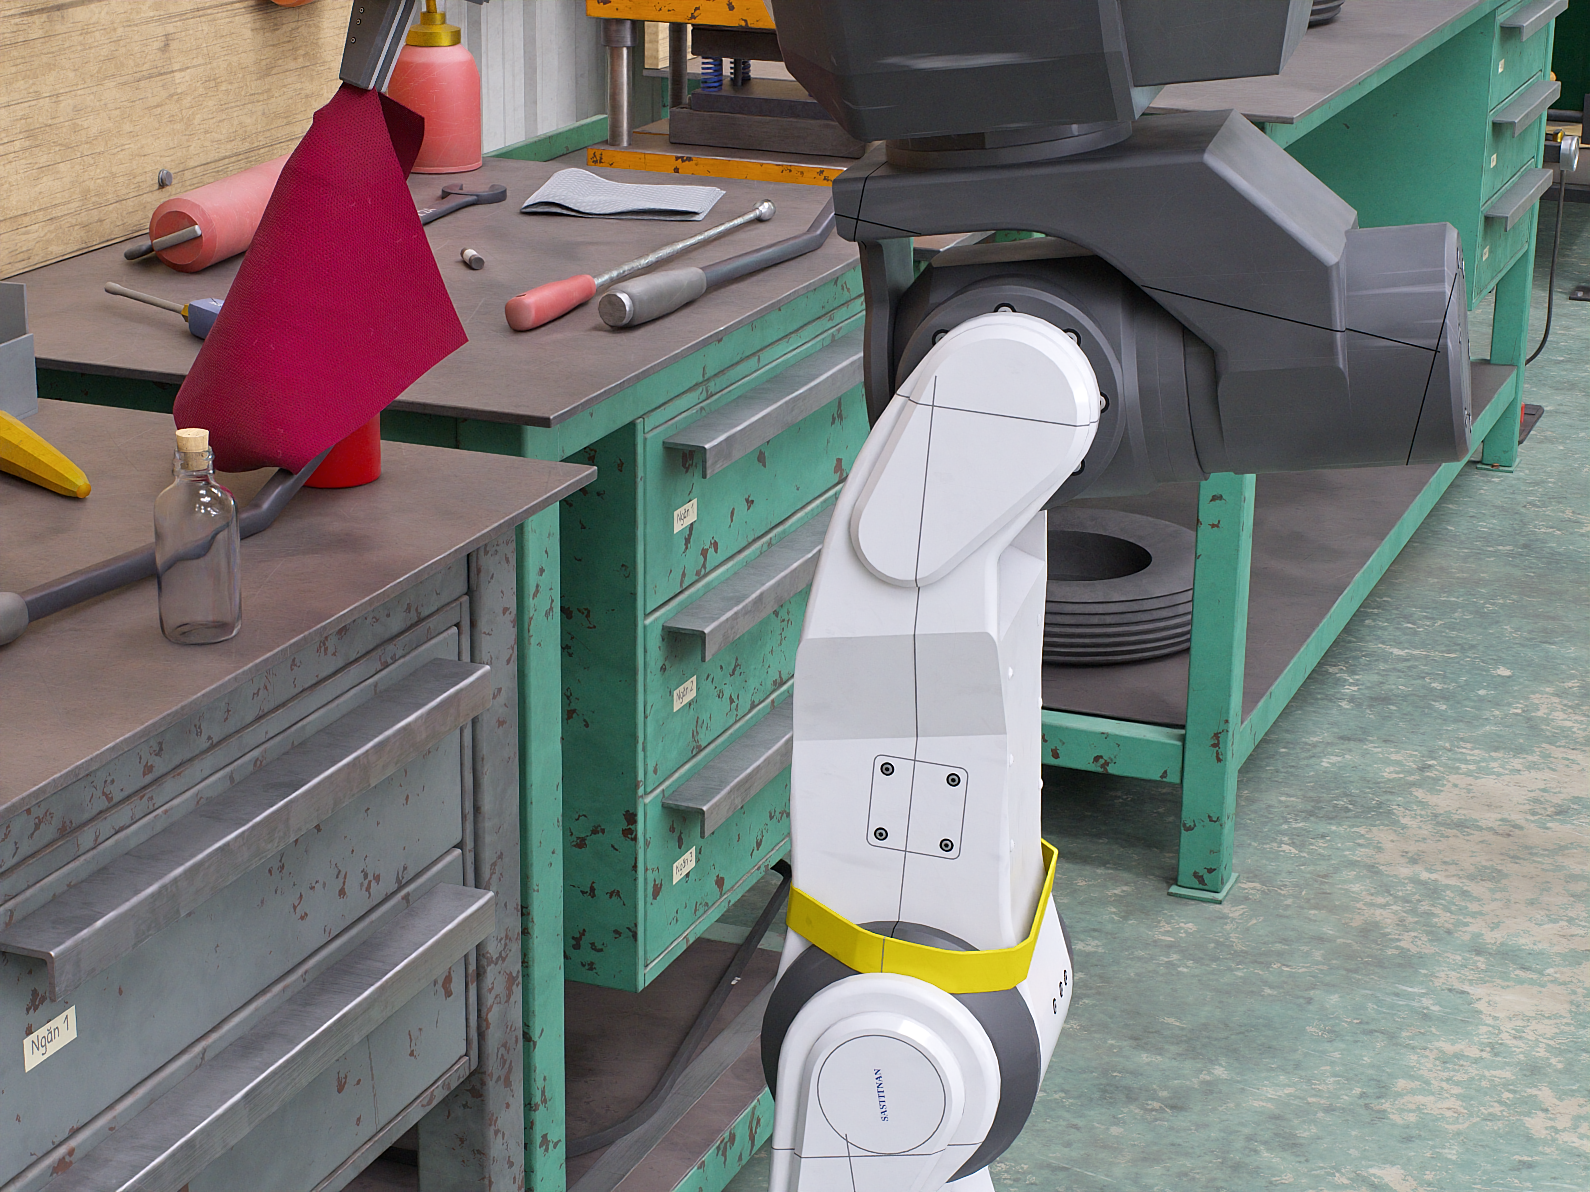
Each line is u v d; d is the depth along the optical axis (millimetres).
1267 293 1422
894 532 1471
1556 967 3211
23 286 1885
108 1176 1446
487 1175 1882
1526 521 4762
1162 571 3603
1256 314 1426
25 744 1368
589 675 2210
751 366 2322
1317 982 3168
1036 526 1619
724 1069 2575
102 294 2227
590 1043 2621
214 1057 1564
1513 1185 2769
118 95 2374
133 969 1483
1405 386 1428
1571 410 5417
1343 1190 2756
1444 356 1420
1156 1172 2782
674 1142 2457
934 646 1496
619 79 2858
